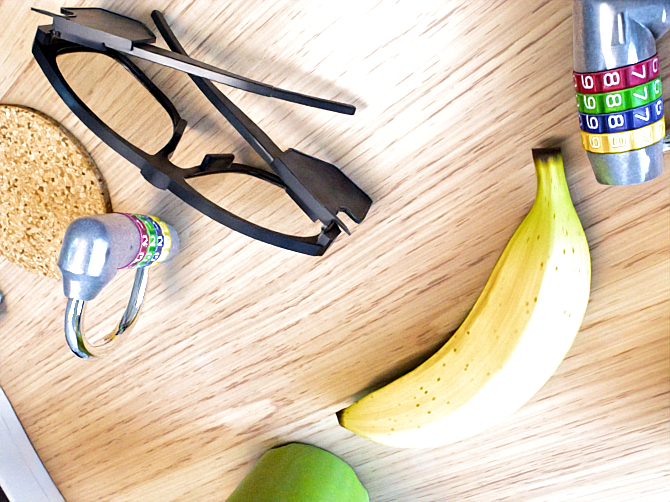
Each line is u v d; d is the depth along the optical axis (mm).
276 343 309
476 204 243
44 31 223
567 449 279
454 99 228
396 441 269
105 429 386
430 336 277
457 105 229
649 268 232
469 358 238
